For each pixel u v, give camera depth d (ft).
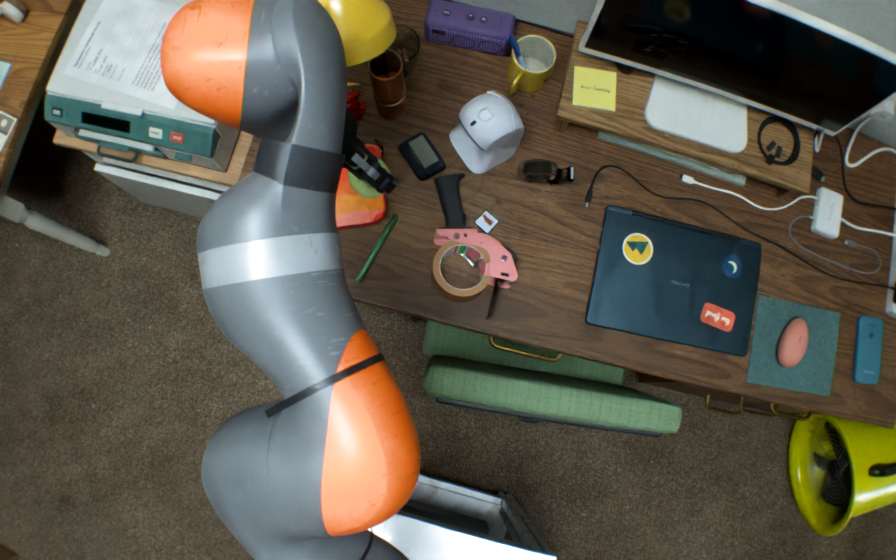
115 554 5.946
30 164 6.553
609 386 3.946
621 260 4.015
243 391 6.265
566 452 6.263
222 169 4.405
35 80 4.249
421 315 3.998
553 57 3.980
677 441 6.303
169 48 1.890
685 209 4.145
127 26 4.120
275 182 1.920
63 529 5.956
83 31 4.113
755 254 4.047
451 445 6.247
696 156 3.864
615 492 6.212
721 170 4.122
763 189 4.185
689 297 3.992
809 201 4.185
